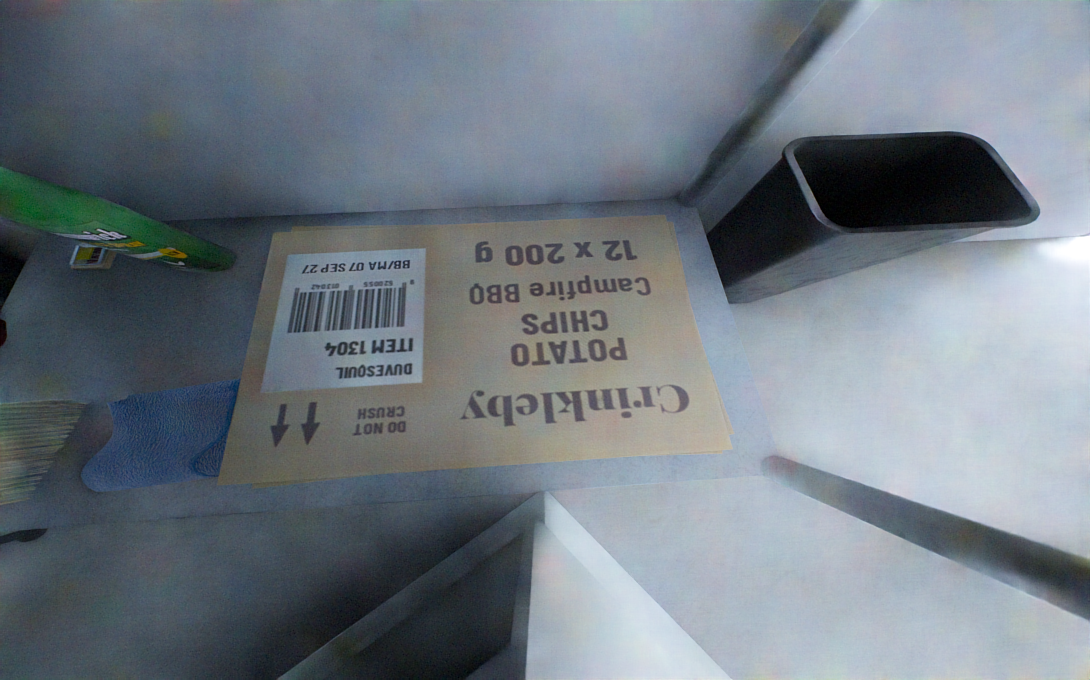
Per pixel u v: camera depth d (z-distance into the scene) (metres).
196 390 0.270
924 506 0.158
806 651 0.391
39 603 0.399
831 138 0.273
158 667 0.379
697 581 0.414
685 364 0.253
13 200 0.192
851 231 0.240
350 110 0.238
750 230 0.328
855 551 0.427
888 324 0.542
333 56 0.199
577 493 0.448
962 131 0.301
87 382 0.277
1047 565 0.114
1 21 0.170
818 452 0.470
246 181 0.309
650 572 0.417
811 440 0.476
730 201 0.403
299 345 0.255
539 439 0.232
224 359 0.285
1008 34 0.211
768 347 0.526
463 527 0.432
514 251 0.287
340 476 0.222
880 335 0.535
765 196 0.301
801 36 0.184
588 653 0.208
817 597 0.409
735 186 0.370
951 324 0.543
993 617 0.404
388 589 0.408
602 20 0.188
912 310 0.552
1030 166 0.366
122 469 0.230
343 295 0.271
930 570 0.421
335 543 0.424
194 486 0.250
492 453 0.229
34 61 0.191
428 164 0.301
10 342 0.288
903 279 0.573
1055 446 0.477
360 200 0.352
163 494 0.248
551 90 0.231
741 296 0.483
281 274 0.277
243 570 0.413
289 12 0.174
